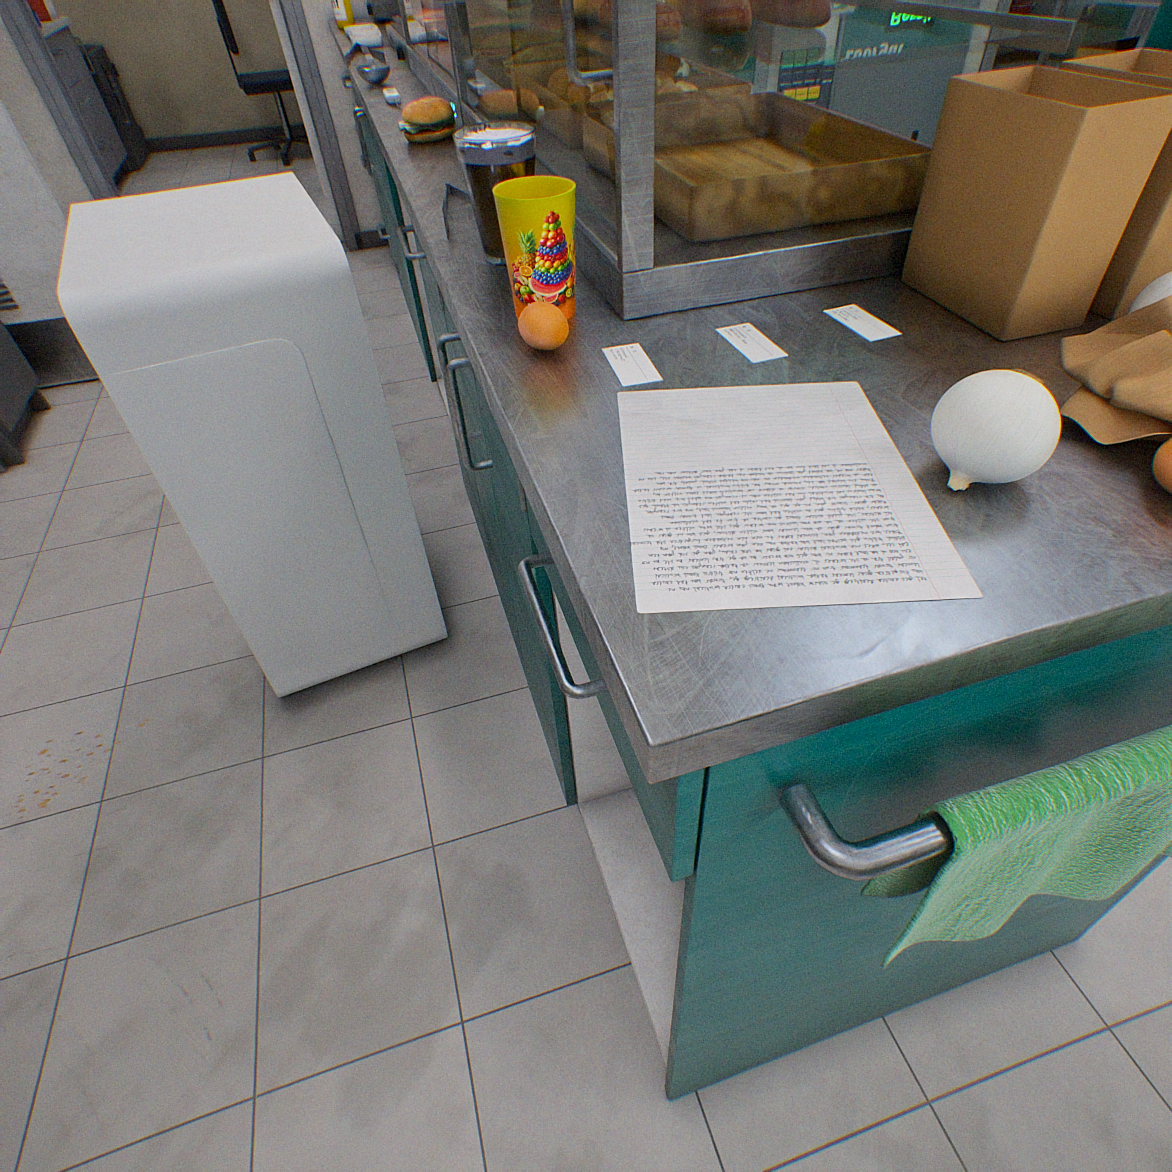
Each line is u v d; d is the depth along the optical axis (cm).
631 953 105.1
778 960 72.9
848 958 80.6
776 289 79.5
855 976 87.0
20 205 231.0
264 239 108.6
